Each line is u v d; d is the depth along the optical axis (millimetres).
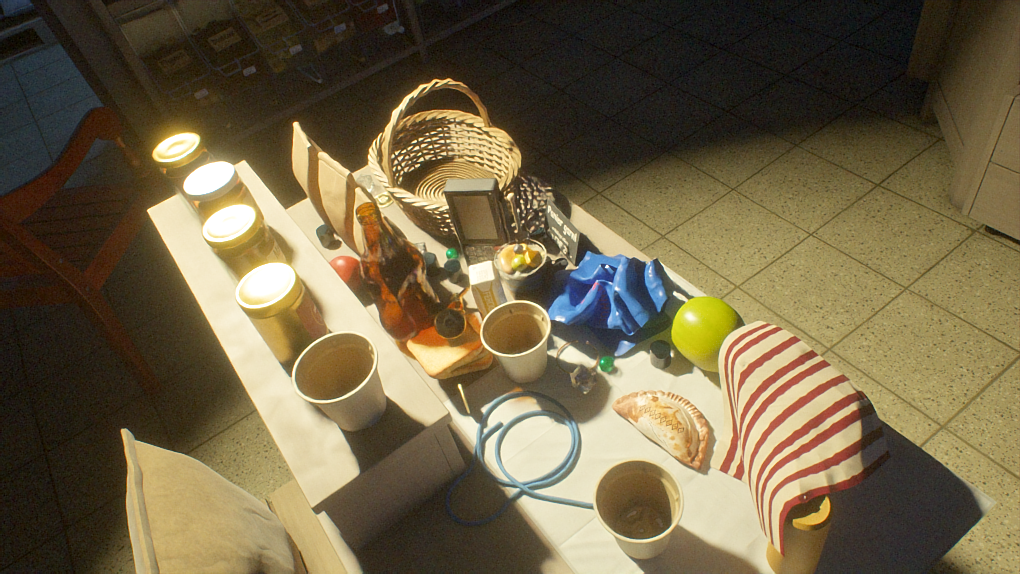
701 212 2238
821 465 702
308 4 2762
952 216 2049
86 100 3506
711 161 2395
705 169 2373
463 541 839
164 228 1128
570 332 1023
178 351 2221
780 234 2117
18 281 1888
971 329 1789
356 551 854
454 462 874
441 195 1285
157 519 1161
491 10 3236
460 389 938
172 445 1976
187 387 2112
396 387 833
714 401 907
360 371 823
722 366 855
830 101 2501
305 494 758
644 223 2249
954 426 1627
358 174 1380
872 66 2596
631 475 789
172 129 2701
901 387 1714
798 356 808
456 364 957
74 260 1909
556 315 973
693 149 2454
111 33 2423
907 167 2215
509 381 983
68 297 1877
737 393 814
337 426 810
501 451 911
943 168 2185
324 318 931
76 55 2752
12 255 1754
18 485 1975
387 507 842
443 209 1114
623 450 882
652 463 772
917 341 1792
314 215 1316
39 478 1979
